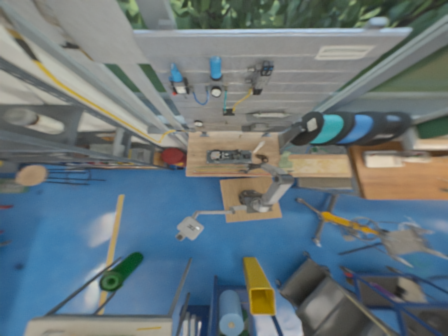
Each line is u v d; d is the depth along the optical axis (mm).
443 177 887
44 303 1464
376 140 689
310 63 361
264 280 1184
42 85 474
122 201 1724
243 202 853
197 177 1794
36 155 928
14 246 1605
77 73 514
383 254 1556
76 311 1445
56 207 1712
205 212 692
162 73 398
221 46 316
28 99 603
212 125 789
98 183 1783
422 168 902
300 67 374
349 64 364
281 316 1421
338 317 1016
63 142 580
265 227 1636
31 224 1664
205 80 425
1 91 548
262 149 944
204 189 1754
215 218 1665
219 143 958
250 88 449
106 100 657
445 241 1584
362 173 897
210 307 1445
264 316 1422
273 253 1567
